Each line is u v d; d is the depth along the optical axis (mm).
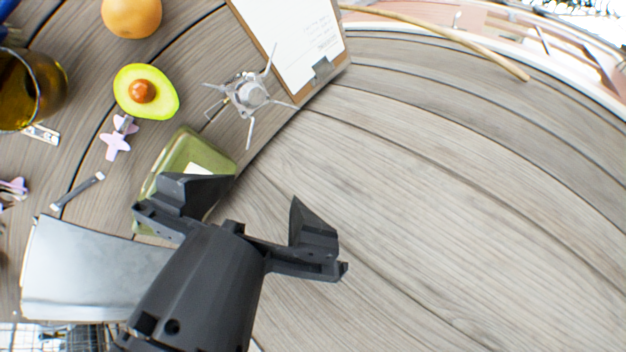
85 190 105
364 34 560
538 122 193
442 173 240
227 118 261
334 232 111
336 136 342
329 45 324
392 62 403
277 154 373
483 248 171
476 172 213
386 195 256
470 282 159
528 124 207
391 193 255
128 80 97
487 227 180
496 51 310
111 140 106
